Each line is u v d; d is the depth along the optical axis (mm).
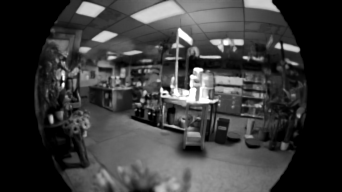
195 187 1171
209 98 2736
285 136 1634
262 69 5738
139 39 4149
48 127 894
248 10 1658
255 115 4050
